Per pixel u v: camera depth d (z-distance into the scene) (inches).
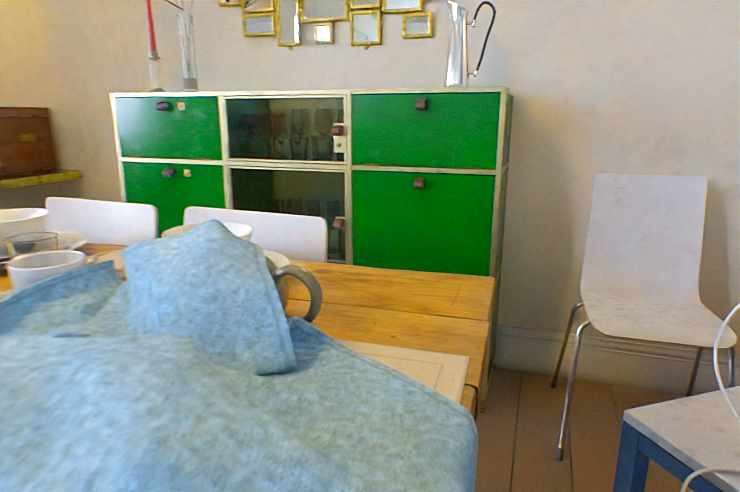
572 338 78.76
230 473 12.02
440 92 62.17
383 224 68.79
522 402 73.26
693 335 53.76
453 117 62.40
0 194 113.10
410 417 17.70
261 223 40.32
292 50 82.84
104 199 103.55
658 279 66.82
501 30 72.00
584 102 70.75
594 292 67.93
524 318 80.90
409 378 20.35
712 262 70.32
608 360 77.32
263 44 84.24
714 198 68.41
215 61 87.87
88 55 96.30
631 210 67.09
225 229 24.67
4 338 17.02
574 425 67.82
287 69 83.91
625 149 70.49
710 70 65.16
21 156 94.99
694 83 66.05
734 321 71.18
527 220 77.11
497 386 77.60
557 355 79.71
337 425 17.18
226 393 14.19
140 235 43.75
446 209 65.45
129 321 24.43
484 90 60.45
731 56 64.10
